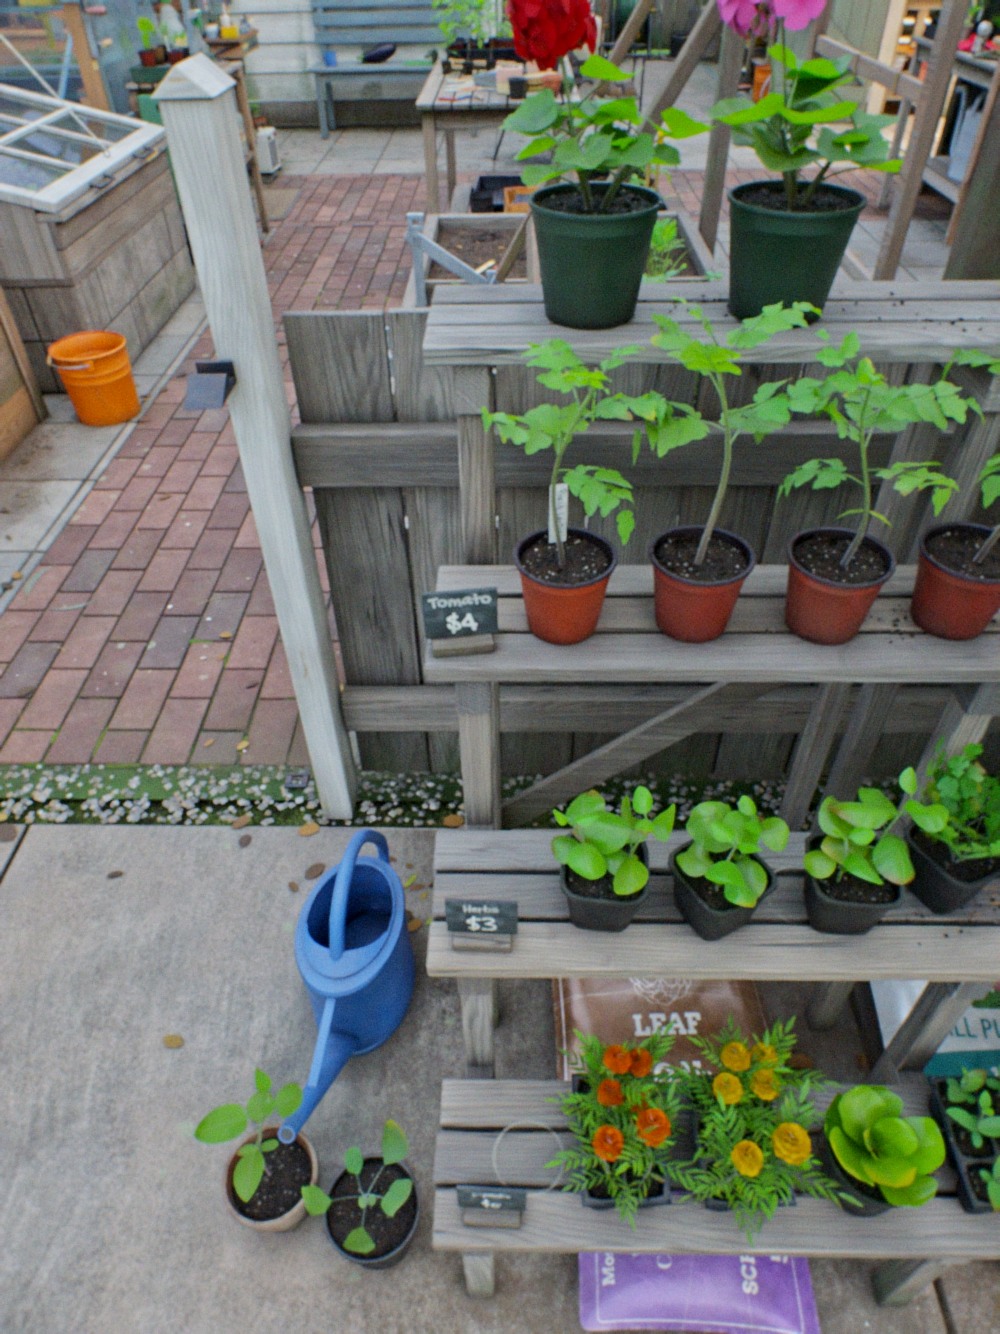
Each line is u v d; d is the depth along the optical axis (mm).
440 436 1232
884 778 1792
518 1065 1368
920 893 937
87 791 1814
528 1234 934
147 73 3805
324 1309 1134
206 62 964
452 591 844
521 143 6393
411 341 1183
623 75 733
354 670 1591
